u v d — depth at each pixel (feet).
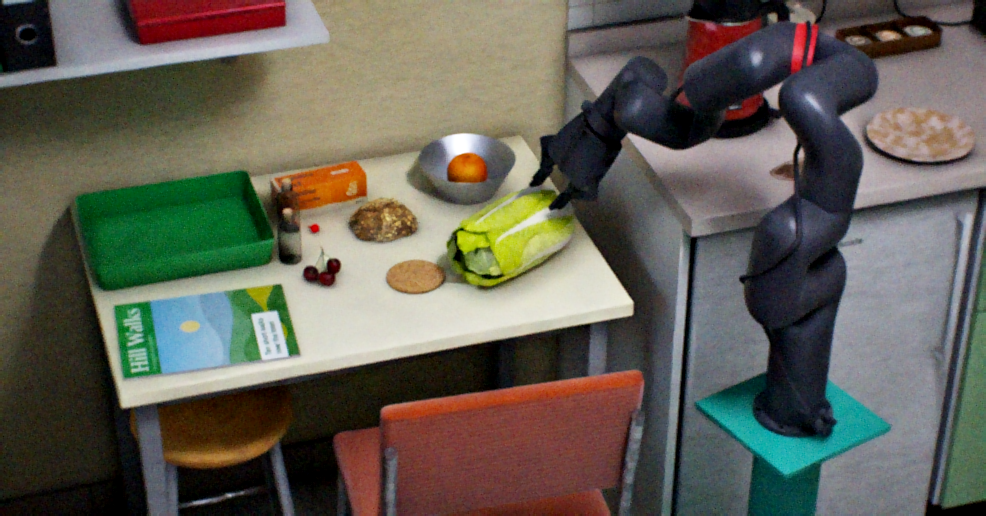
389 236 11.001
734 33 10.729
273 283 10.655
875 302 11.186
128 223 11.147
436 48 11.567
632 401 9.397
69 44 10.076
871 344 11.360
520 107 11.985
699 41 10.814
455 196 11.291
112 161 11.287
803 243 8.875
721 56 9.134
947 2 12.521
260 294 10.534
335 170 11.297
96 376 12.068
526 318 10.391
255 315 10.365
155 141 11.306
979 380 11.733
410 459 9.290
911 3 12.434
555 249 10.700
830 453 9.607
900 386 11.629
